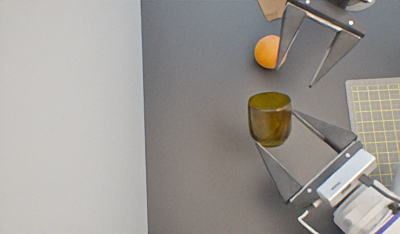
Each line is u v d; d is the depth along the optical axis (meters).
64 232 0.301
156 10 0.890
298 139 0.839
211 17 0.889
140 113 0.787
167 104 0.849
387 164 0.829
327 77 0.867
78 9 0.375
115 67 0.547
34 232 0.246
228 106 0.850
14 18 0.235
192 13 0.890
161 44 0.875
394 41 0.885
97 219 0.403
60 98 0.309
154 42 0.876
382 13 0.898
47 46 0.287
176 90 0.855
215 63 0.869
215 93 0.855
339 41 0.637
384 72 0.871
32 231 0.243
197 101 0.851
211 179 0.820
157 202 0.809
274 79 0.864
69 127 0.328
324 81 0.865
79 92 0.363
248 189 0.817
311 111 0.851
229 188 0.817
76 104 0.351
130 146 0.639
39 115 0.265
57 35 0.310
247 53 0.874
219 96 0.854
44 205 0.265
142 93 0.838
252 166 0.826
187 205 0.809
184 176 0.820
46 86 0.281
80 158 0.354
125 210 0.563
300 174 0.825
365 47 0.882
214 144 0.834
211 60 0.870
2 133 0.212
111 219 0.468
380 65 0.874
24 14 0.249
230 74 0.864
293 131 0.842
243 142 0.836
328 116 0.850
